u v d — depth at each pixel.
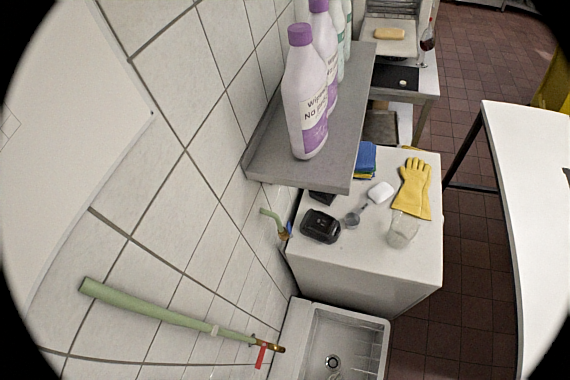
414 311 1.530
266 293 0.934
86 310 0.261
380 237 0.950
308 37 0.399
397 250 0.915
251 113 0.585
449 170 1.663
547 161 0.982
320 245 0.960
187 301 0.458
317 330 1.515
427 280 0.843
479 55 2.987
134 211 0.315
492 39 3.195
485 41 3.172
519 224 0.852
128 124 0.276
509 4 3.529
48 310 0.215
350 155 0.580
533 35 3.246
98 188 0.254
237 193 0.583
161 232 0.369
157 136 0.332
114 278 0.296
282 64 0.715
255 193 0.683
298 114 0.478
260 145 0.632
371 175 1.065
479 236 1.736
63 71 0.196
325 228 0.941
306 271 1.092
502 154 1.031
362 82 0.728
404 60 1.667
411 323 1.494
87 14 0.202
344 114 0.660
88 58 0.216
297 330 1.273
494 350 1.330
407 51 1.372
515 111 1.165
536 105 1.954
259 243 0.780
